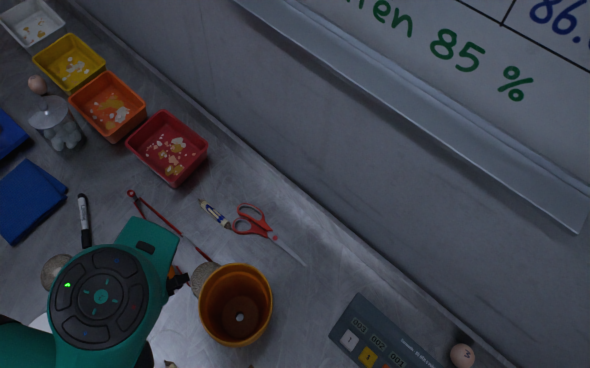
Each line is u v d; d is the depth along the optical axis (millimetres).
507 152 520
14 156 1023
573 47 405
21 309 847
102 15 1332
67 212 954
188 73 1143
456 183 668
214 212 951
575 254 589
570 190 496
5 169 1005
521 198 493
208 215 960
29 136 1034
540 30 416
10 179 977
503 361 768
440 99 556
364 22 568
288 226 952
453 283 869
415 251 895
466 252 768
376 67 584
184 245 923
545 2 397
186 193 986
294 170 1062
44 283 824
